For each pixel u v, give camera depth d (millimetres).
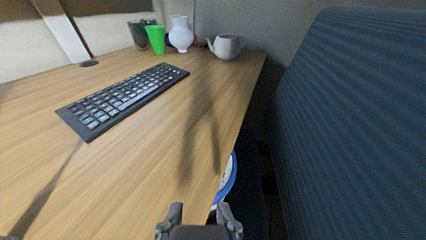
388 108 141
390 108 139
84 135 224
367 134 155
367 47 174
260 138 990
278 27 572
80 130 231
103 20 539
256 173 457
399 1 397
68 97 323
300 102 291
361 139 160
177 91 354
